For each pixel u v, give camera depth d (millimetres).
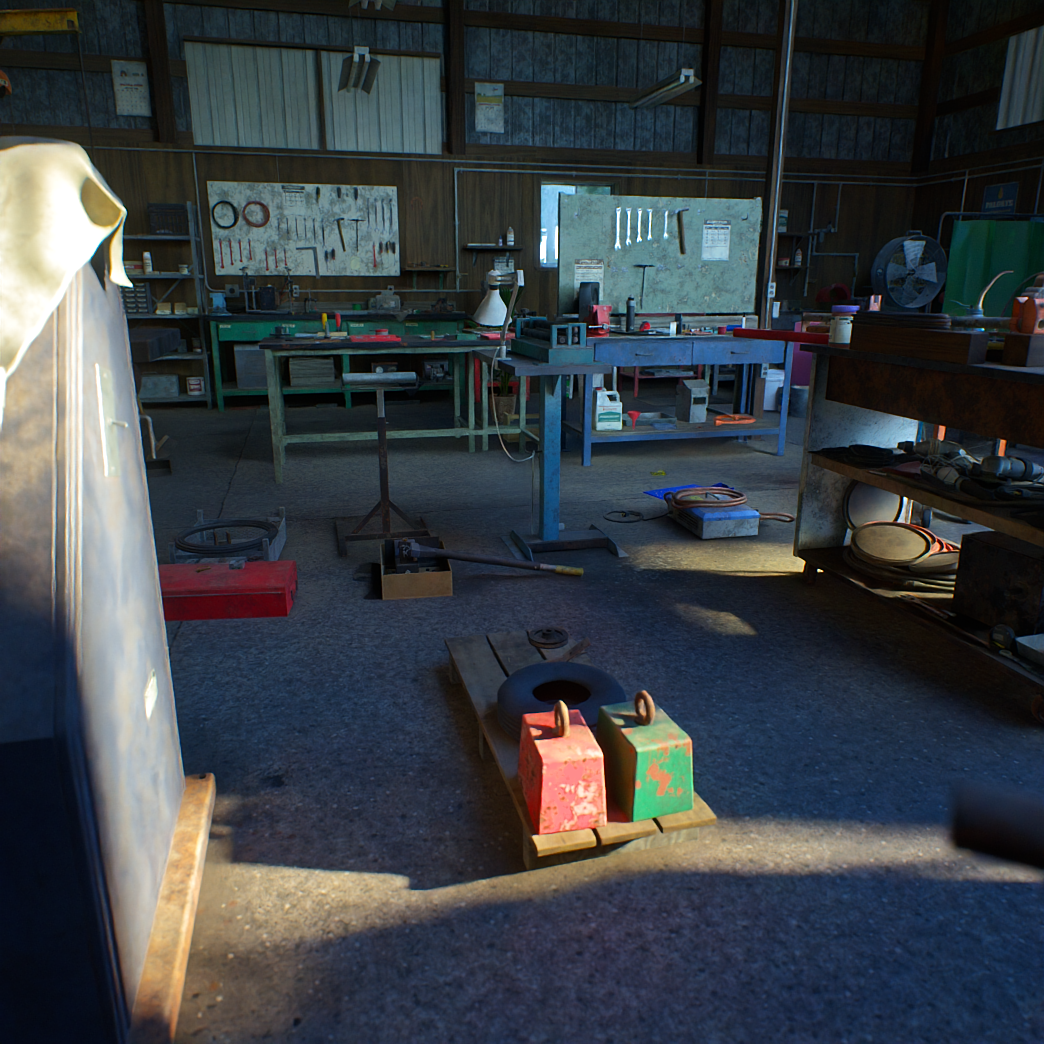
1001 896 1693
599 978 1491
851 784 2068
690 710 2423
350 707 2436
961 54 9192
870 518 3410
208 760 2165
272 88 7997
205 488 4993
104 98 7696
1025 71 8409
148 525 1731
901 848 1835
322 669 2673
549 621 3054
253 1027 1392
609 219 5805
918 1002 1443
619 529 4189
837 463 3095
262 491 4925
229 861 1789
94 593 1289
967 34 9097
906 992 1463
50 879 1162
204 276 8103
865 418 3320
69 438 1213
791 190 9369
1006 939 1582
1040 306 2321
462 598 3274
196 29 7713
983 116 8955
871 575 3077
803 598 3282
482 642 2619
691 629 2987
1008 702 2474
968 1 9049
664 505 4639
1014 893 1701
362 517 4390
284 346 4884
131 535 1569
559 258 5795
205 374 7929
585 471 5464
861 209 9642
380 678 2614
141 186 7779
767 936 1588
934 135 9661
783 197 9368
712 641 2888
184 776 1992
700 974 1500
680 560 3726
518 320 3702
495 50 8396
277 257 8213
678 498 4169
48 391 1219
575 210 5730
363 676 2627
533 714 1848
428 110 8390
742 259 6128
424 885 1719
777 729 2322
